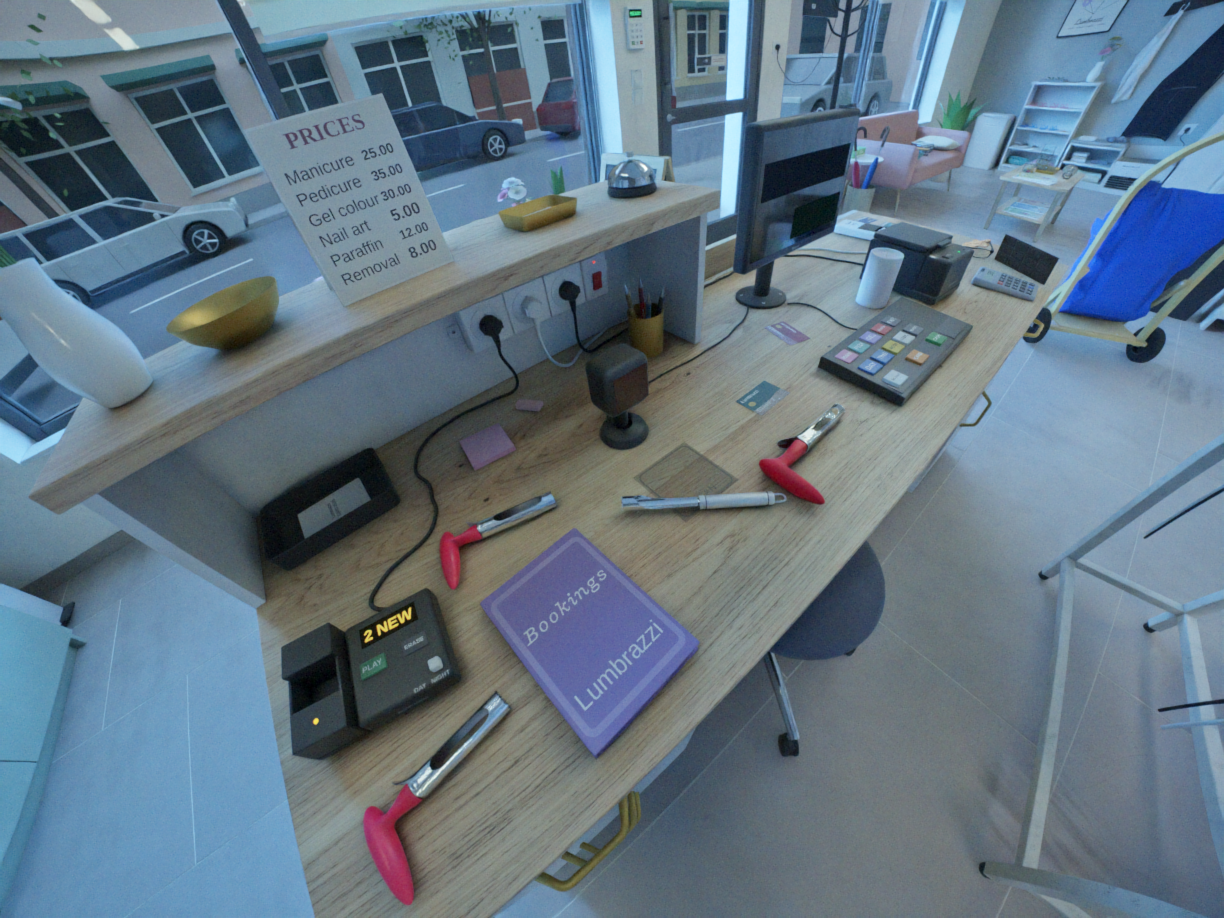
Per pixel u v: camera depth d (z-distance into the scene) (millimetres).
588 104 2118
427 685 394
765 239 712
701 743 962
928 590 1136
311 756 361
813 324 824
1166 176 3502
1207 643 893
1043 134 4082
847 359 681
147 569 1552
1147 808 712
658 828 854
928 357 665
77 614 1426
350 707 380
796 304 889
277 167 360
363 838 332
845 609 672
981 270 898
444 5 1464
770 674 946
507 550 533
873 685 992
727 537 507
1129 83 3347
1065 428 1480
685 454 613
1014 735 854
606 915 756
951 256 769
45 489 290
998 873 654
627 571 492
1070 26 3460
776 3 2183
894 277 791
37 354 302
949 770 837
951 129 3721
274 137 349
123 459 320
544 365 829
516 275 478
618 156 2001
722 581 468
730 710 1004
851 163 3006
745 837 821
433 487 629
